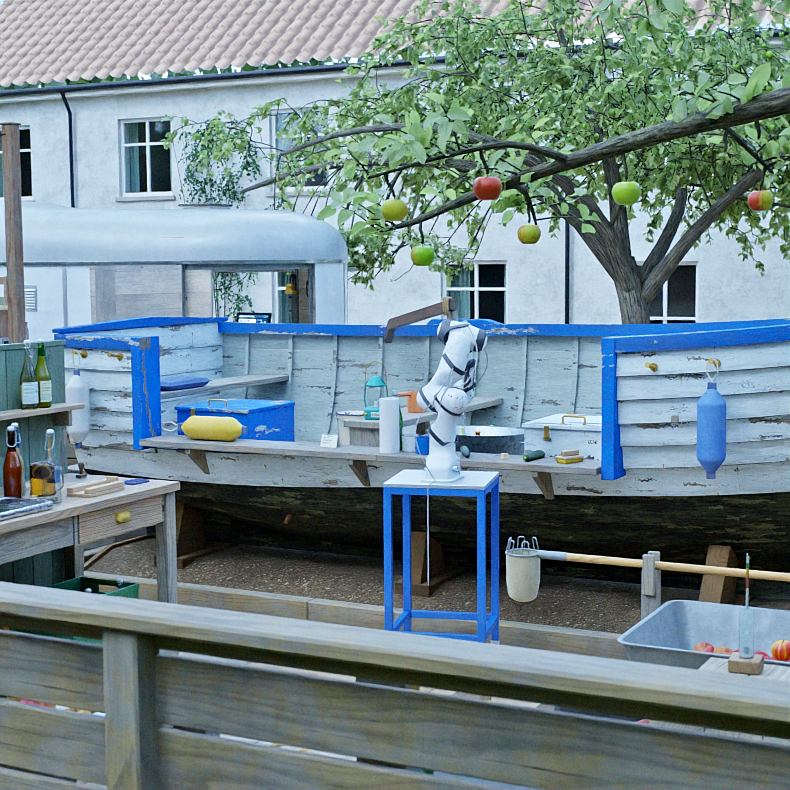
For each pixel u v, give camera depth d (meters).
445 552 7.479
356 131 14.289
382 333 8.535
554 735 2.047
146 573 7.829
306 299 12.677
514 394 8.194
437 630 6.692
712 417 6.060
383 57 13.989
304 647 2.150
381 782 2.187
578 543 6.912
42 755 2.500
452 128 3.519
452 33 14.468
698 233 14.260
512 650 2.074
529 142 3.946
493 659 2.028
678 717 1.959
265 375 8.825
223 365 9.055
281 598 7.082
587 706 2.019
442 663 2.045
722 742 1.934
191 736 2.349
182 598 7.357
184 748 2.355
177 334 8.629
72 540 5.250
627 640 4.425
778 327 6.083
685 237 14.318
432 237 14.392
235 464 7.341
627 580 7.130
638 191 3.568
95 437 7.735
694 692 1.879
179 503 7.891
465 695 5.029
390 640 2.134
